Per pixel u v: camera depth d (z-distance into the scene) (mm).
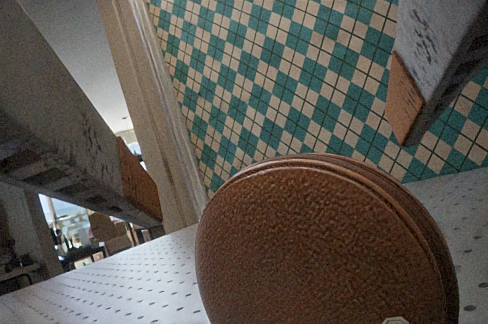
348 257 141
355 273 140
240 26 724
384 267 131
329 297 150
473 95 430
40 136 57
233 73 773
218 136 855
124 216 96
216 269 203
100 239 7720
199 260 216
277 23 656
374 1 504
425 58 71
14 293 675
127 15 1251
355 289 140
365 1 515
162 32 916
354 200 139
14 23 57
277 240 167
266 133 746
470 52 60
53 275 3154
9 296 656
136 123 1361
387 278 130
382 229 131
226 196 191
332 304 149
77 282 615
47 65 66
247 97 760
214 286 206
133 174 95
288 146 712
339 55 580
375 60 533
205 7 782
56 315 429
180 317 310
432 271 121
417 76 77
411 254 125
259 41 699
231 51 761
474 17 50
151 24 931
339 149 627
